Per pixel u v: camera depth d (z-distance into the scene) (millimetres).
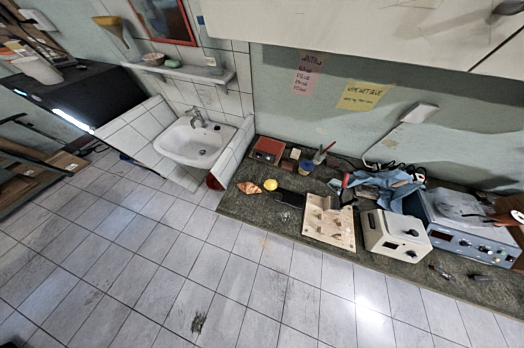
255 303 917
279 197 570
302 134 700
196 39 463
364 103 471
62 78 528
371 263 440
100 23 427
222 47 459
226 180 576
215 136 811
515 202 454
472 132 437
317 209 527
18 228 1139
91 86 575
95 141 1782
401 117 458
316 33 179
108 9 468
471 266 441
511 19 125
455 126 439
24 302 878
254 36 204
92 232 1142
